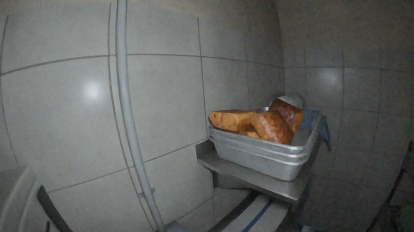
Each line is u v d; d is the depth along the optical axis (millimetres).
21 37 82
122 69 200
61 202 143
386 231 181
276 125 255
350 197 507
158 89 268
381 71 352
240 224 427
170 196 305
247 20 452
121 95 207
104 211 200
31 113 117
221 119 289
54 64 137
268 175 252
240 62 438
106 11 177
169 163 298
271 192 210
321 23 517
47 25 113
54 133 146
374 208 372
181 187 325
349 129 520
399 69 271
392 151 334
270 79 602
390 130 346
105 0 170
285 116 318
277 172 230
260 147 239
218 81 378
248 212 478
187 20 292
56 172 145
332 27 483
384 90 356
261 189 224
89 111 186
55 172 144
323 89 596
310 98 655
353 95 485
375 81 387
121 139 227
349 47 450
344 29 441
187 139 326
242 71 449
